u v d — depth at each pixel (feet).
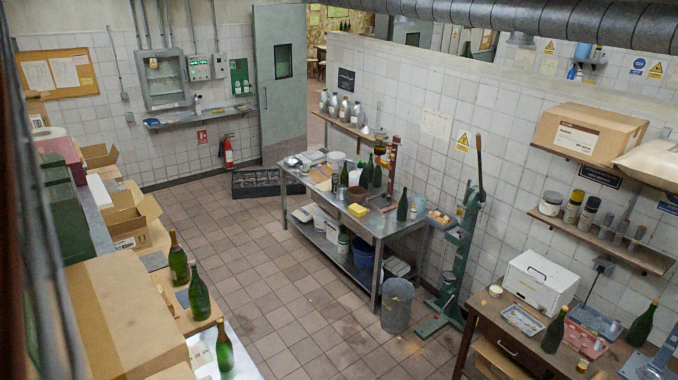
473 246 10.384
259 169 19.379
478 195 9.156
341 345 10.470
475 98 9.153
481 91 8.981
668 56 14.748
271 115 18.505
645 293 7.391
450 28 24.298
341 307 11.640
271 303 11.702
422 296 12.126
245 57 17.266
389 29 21.414
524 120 8.354
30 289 0.415
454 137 9.930
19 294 0.554
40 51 13.008
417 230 11.970
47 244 0.632
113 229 8.942
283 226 14.906
